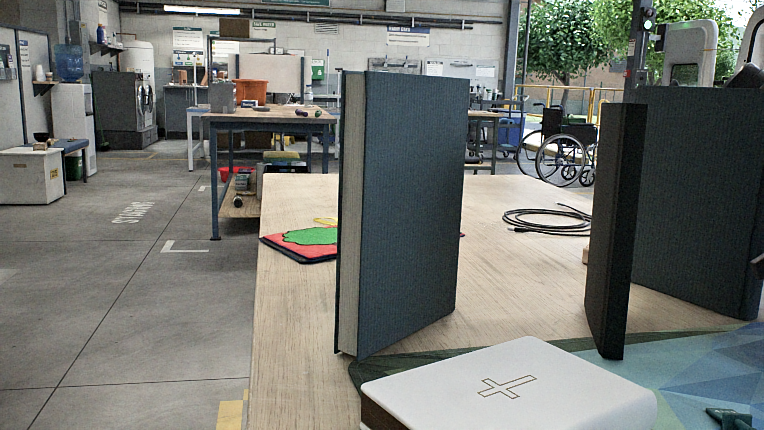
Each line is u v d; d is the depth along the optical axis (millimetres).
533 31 25984
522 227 1094
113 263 3727
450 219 671
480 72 11779
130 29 10574
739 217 705
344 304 573
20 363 2432
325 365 567
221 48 10886
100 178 6608
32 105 6100
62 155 5589
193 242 4248
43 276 3452
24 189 5176
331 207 1255
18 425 2012
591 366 499
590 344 626
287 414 483
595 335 627
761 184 684
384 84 539
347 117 542
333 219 1103
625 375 562
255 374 545
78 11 8050
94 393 2227
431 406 429
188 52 10669
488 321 685
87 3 8653
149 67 10334
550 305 741
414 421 410
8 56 5497
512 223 1150
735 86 864
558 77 27467
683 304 760
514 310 721
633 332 668
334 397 511
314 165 8126
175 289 3319
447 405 431
